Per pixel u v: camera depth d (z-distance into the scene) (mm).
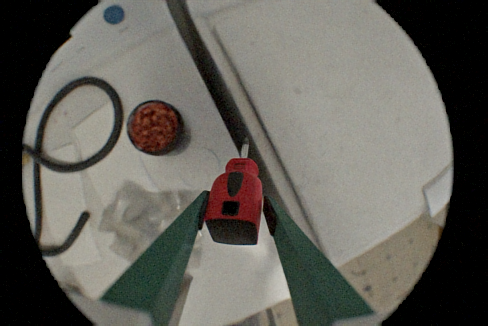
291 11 319
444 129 314
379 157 312
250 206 102
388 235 324
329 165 311
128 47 330
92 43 286
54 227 323
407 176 311
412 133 313
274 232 97
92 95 331
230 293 321
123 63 332
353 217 309
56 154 327
